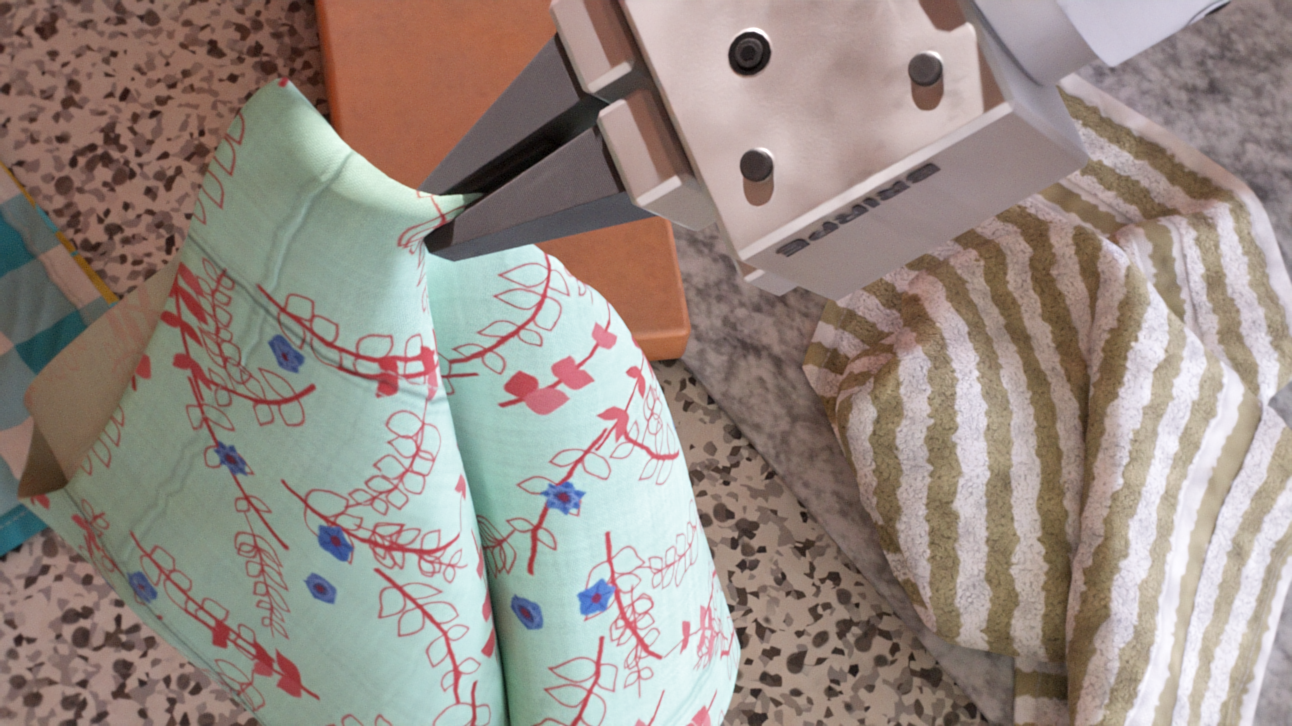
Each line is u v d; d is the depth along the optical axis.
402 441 0.578
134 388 0.625
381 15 0.957
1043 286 0.915
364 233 0.529
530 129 0.518
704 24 0.487
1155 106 1.007
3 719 0.852
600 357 0.594
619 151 0.504
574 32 0.511
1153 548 0.876
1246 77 1.018
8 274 0.917
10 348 0.905
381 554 0.607
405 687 0.640
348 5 0.957
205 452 0.618
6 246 0.922
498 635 0.663
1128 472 0.875
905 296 0.914
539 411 0.597
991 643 0.883
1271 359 0.944
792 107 0.478
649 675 0.662
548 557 0.628
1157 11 0.473
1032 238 0.923
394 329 0.548
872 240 0.498
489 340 0.576
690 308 0.945
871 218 0.486
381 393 0.565
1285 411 0.956
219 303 0.575
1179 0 0.472
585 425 0.606
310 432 0.584
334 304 0.547
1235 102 1.013
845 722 0.887
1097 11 0.469
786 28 0.481
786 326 0.946
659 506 0.642
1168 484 0.886
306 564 0.620
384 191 0.525
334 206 0.530
